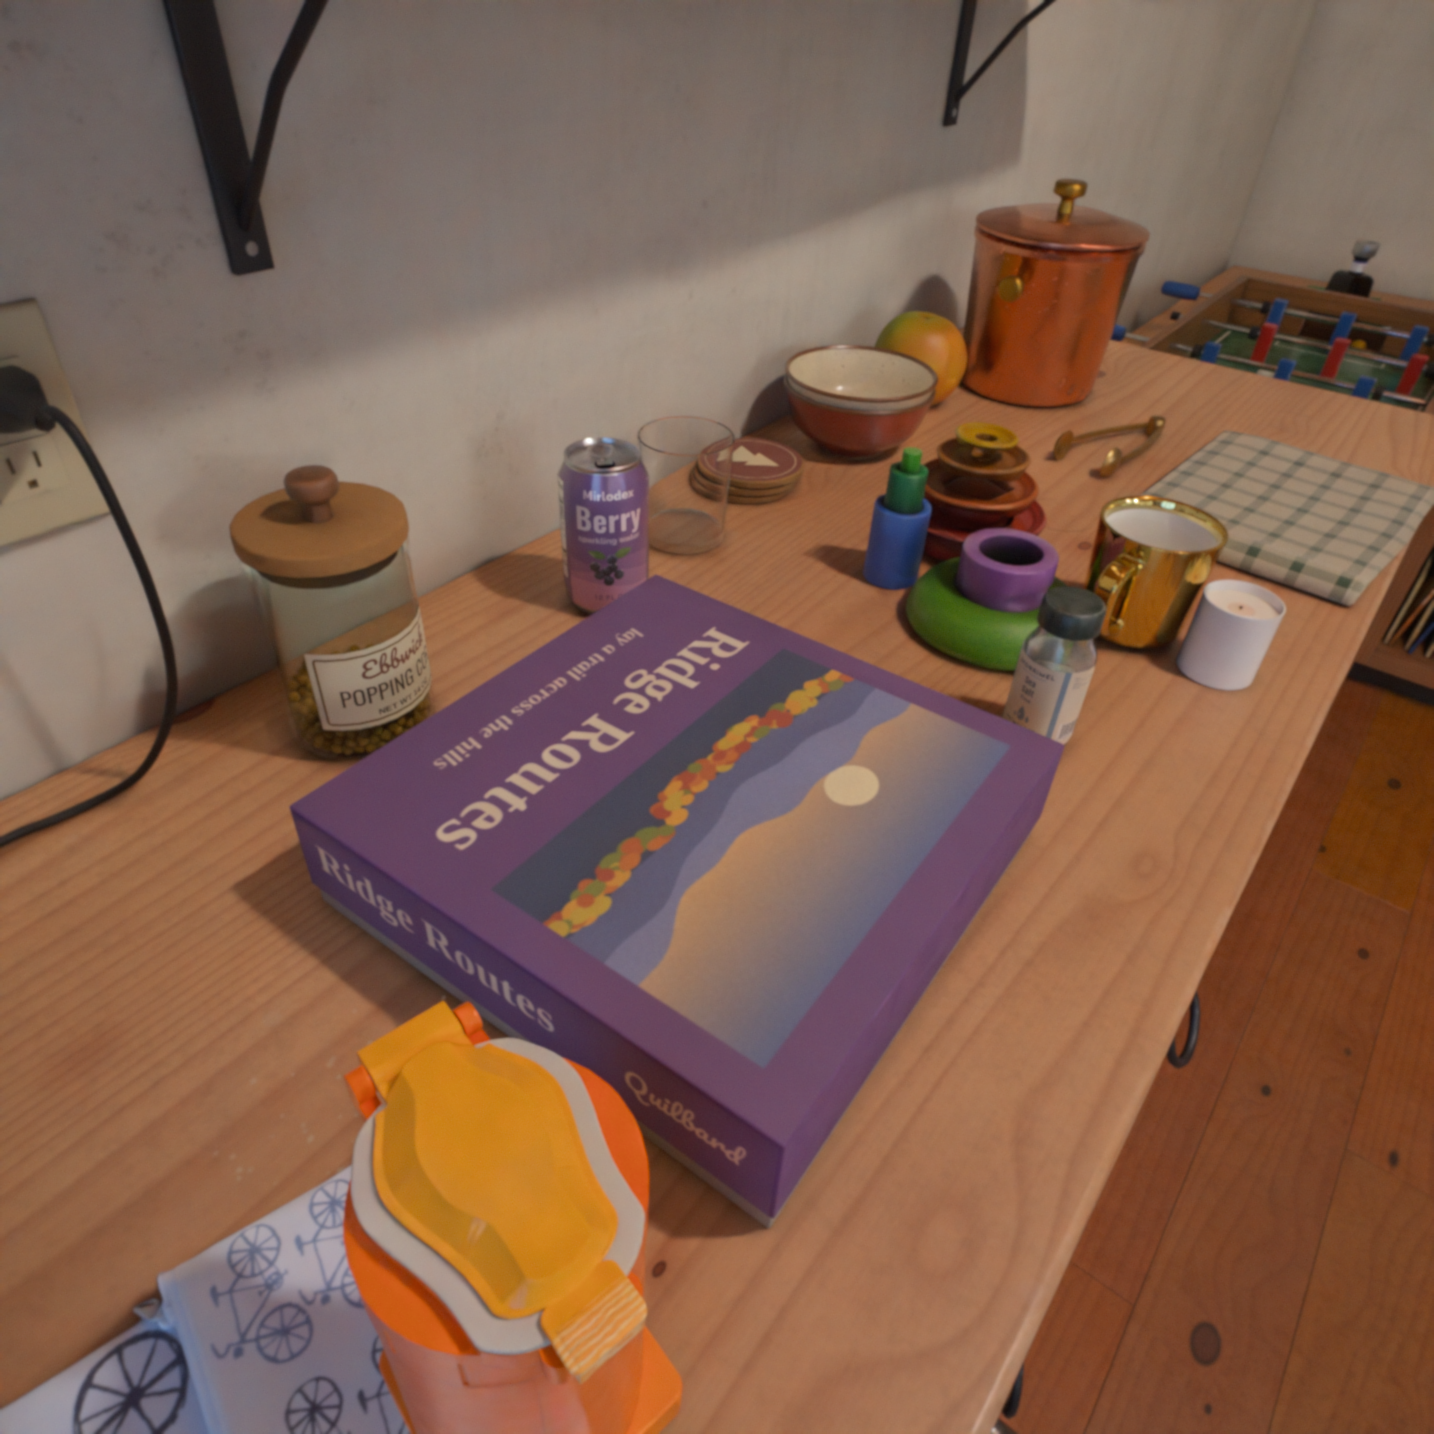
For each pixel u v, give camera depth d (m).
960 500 0.829
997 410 1.131
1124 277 1.063
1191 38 1.621
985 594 0.728
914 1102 0.456
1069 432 1.018
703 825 0.490
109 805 0.583
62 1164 0.419
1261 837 0.604
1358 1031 1.589
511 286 0.730
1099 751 0.660
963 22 1.056
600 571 0.729
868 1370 0.371
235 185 0.545
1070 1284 1.271
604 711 0.558
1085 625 0.596
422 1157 0.247
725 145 0.850
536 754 0.527
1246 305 1.820
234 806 0.586
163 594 0.614
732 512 0.908
